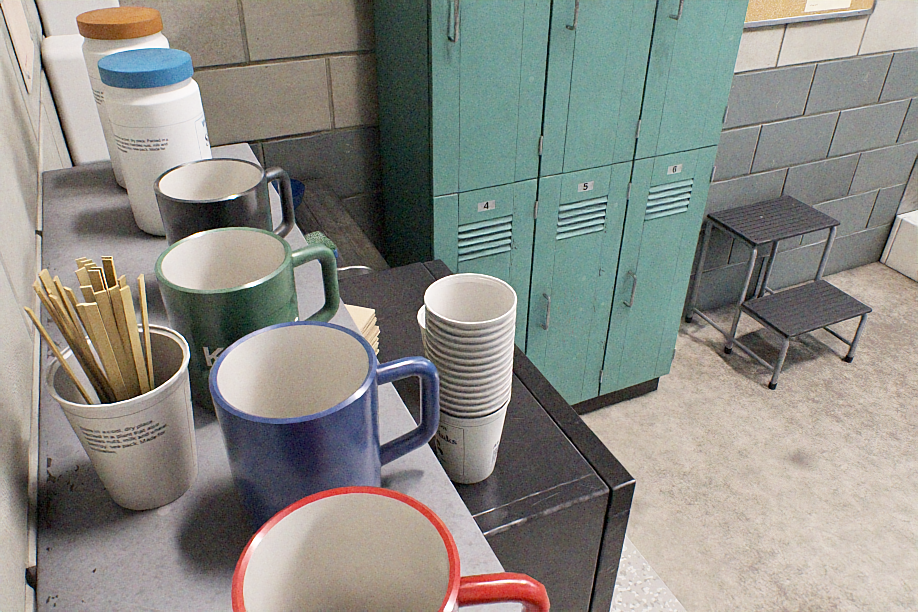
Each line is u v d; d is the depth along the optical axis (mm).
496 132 1813
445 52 1650
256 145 1966
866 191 3229
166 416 382
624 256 2227
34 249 625
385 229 2255
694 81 1997
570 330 2292
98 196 748
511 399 830
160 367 422
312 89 1953
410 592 323
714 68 2004
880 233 3430
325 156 2065
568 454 759
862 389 2735
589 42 1795
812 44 2639
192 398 491
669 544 2135
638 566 990
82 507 412
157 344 415
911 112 3074
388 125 2009
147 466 391
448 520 408
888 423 2581
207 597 366
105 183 775
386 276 1050
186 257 477
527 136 1857
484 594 275
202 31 1769
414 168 1898
